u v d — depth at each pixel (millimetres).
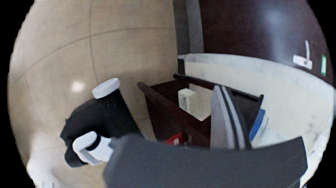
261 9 238
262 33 322
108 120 530
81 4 265
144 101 829
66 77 401
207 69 640
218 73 571
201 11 623
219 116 56
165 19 691
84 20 350
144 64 733
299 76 136
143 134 786
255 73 361
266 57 360
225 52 614
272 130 299
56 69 327
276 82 265
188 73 826
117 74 638
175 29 775
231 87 516
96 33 450
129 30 578
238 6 358
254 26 346
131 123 609
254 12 292
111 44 544
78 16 302
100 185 726
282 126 242
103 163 721
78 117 401
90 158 364
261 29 315
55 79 337
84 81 502
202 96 758
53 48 258
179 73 926
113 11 449
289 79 192
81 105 476
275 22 206
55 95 356
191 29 803
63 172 349
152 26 659
